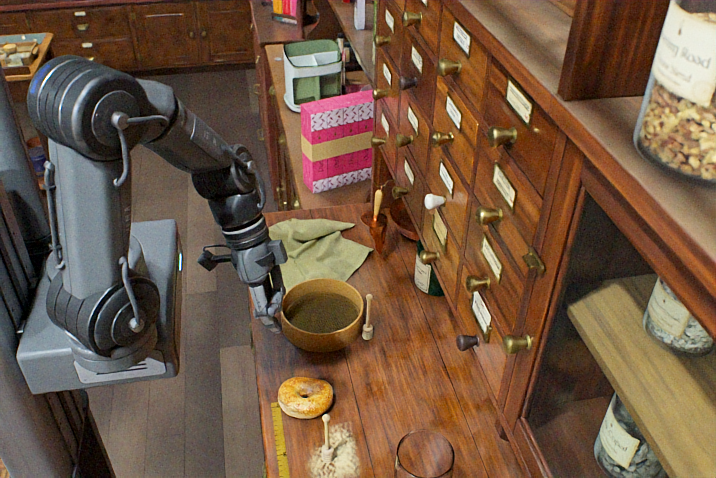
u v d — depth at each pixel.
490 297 0.886
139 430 2.179
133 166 3.513
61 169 0.645
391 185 1.613
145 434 2.167
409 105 1.186
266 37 2.689
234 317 2.613
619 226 0.563
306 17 2.794
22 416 0.904
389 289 1.410
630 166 0.517
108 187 0.658
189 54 4.372
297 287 1.349
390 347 1.276
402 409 1.158
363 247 1.506
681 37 0.458
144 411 2.241
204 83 4.363
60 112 0.608
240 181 0.828
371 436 1.112
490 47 0.757
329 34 2.625
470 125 0.892
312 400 1.128
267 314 0.902
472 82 0.866
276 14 2.817
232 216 0.847
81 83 0.601
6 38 2.927
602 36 0.574
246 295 2.717
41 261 1.011
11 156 0.912
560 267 0.682
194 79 4.413
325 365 1.237
